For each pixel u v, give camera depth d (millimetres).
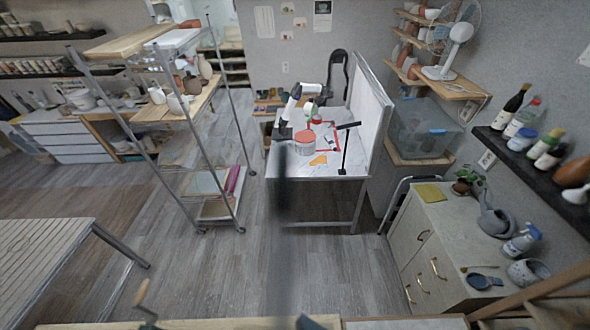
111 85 2863
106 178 2963
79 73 2505
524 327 954
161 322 1002
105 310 1604
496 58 1316
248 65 2732
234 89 5044
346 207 2505
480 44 1428
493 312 942
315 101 2016
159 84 2871
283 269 228
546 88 1056
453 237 1284
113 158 3124
